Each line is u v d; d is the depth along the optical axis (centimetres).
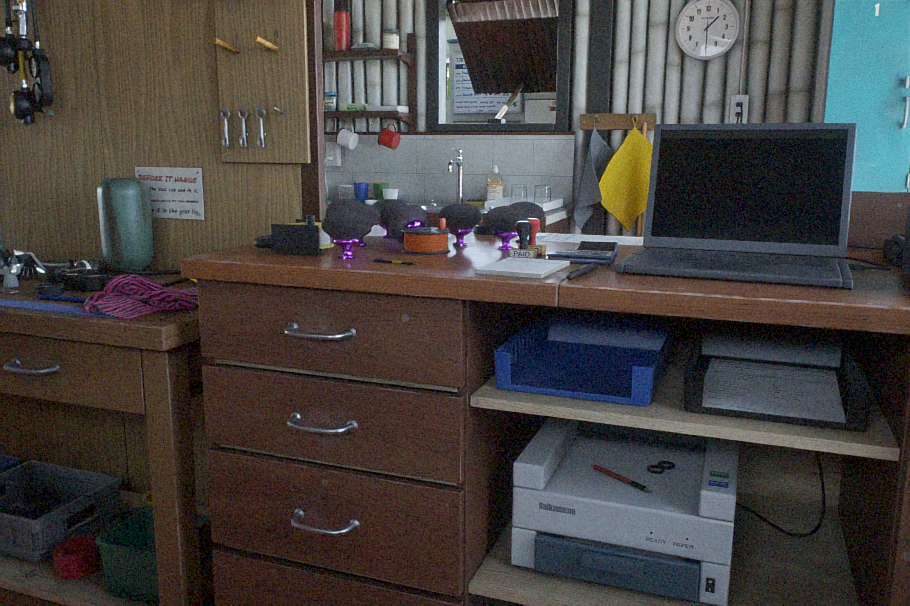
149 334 141.2
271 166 188.6
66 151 210.5
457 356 122.1
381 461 130.5
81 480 207.7
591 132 356.7
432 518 128.9
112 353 150.4
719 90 336.2
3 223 223.4
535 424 168.5
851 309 98.6
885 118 273.1
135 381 149.6
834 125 130.3
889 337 118.6
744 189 134.9
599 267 126.7
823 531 150.3
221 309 136.7
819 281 109.3
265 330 134.2
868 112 274.6
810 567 137.4
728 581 123.6
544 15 368.9
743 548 143.8
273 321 133.3
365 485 132.4
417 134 385.2
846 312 98.8
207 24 188.1
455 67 615.3
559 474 139.3
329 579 138.6
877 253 145.7
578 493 131.7
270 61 182.3
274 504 140.1
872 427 112.4
